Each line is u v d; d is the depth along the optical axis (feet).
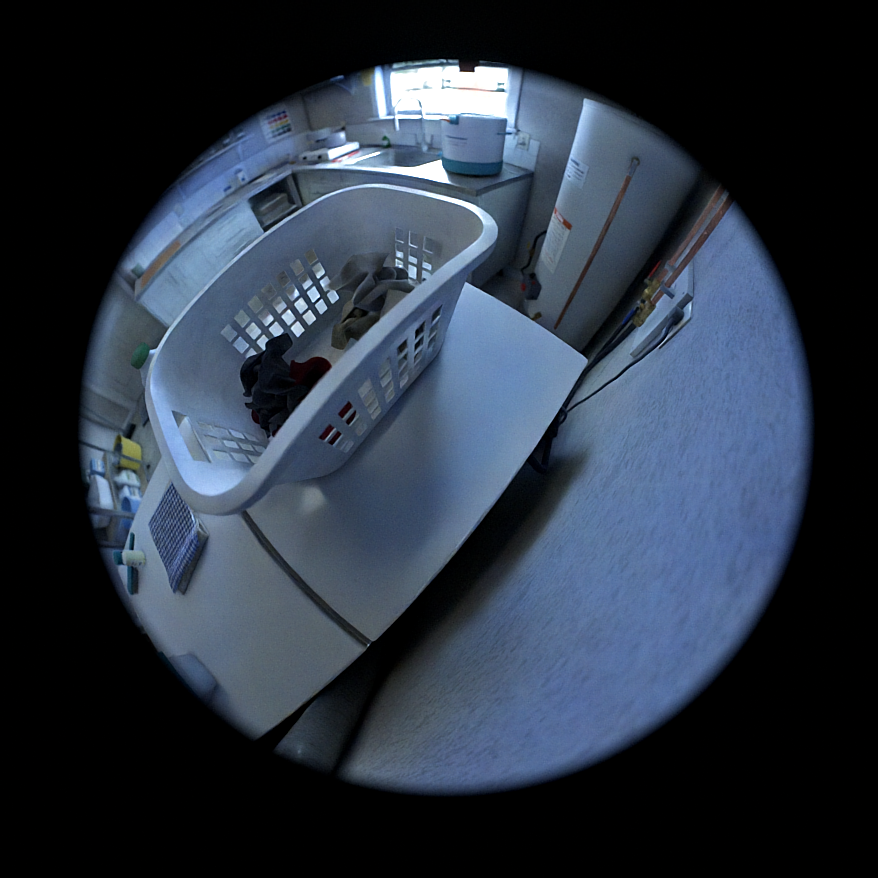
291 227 1.030
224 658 0.946
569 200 2.407
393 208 1.150
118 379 3.980
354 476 1.405
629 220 2.027
